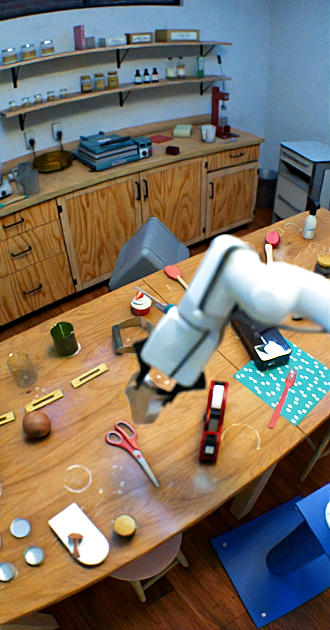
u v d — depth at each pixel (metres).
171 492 0.827
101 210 2.353
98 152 2.171
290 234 1.632
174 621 1.215
